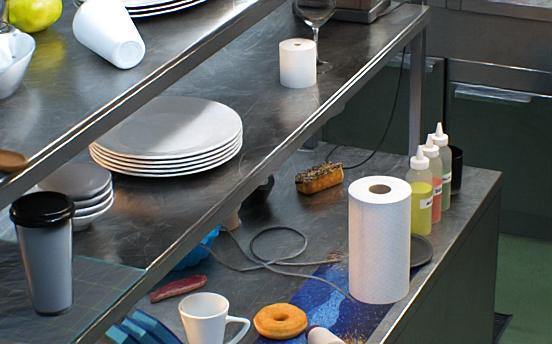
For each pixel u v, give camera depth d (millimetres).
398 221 2721
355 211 2729
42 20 2160
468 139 4787
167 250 2150
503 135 4724
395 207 2704
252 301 2816
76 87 1971
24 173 1744
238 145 2430
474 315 3314
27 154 1765
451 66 4702
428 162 2993
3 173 1715
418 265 2914
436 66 4726
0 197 1702
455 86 4726
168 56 2074
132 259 2124
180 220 2239
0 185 1698
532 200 4778
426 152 3036
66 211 1910
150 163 2336
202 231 2254
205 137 2431
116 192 2337
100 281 2063
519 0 4514
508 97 4637
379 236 2724
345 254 2984
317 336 2596
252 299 2823
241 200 2377
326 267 2935
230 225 3093
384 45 2952
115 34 2010
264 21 3108
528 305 4486
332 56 2898
